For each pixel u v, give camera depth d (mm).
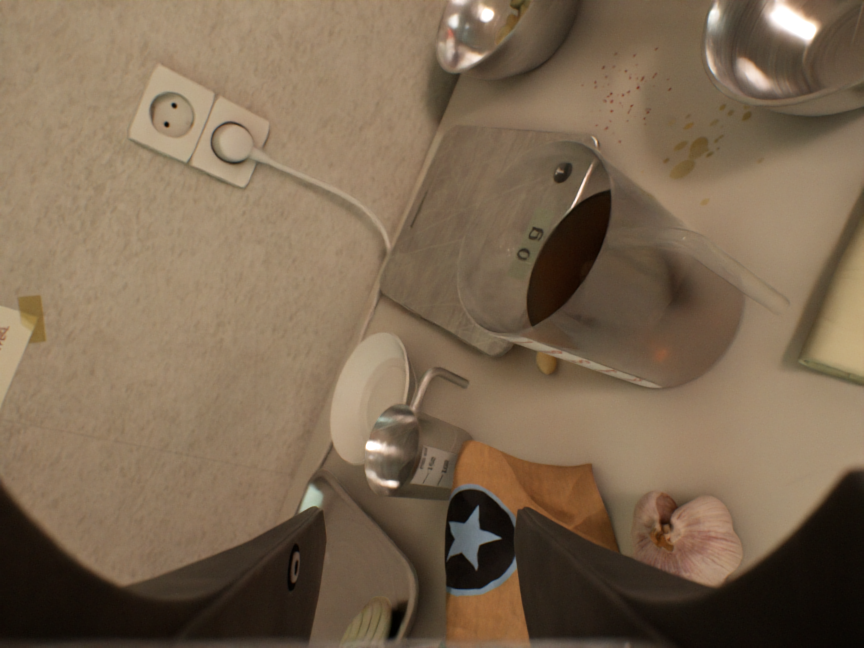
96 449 660
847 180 364
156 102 609
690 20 492
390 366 658
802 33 404
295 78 669
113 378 651
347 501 618
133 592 59
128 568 706
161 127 617
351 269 753
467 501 417
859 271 331
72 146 586
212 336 691
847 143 370
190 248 658
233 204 669
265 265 701
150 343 661
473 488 422
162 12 596
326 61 681
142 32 592
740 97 360
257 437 745
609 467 429
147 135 601
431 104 753
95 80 583
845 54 386
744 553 347
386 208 756
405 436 557
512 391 521
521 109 628
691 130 459
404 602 544
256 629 94
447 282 602
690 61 479
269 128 656
